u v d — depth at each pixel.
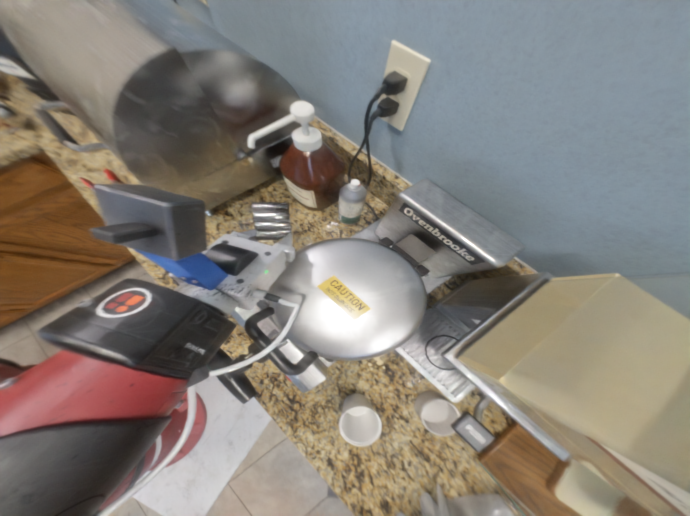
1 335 1.266
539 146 0.249
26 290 1.051
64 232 0.907
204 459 0.443
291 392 0.421
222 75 0.288
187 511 0.417
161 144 0.313
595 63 0.178
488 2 0.193
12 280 0.962
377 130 0.412
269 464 1.090
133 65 0.233
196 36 0.267
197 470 0.437
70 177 0.575
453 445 0.397
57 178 0.729
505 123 0.255
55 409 0.095
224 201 0.502
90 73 0.255
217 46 0.267
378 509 0.367
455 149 0.327
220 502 1.040
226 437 0.456
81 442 0.092
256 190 0.570
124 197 0.094
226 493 1.051
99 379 0.106
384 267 0.277
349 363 0.439
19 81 0.690
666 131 0.179
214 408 0.472
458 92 0.265
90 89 0.261
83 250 1.039
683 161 0.185
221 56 0.270
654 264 0.259
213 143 0.358
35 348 1.246
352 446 0.395
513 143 0.266
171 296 0.124
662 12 0.144
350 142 0.498
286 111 0.392
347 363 0.439
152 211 0.095
